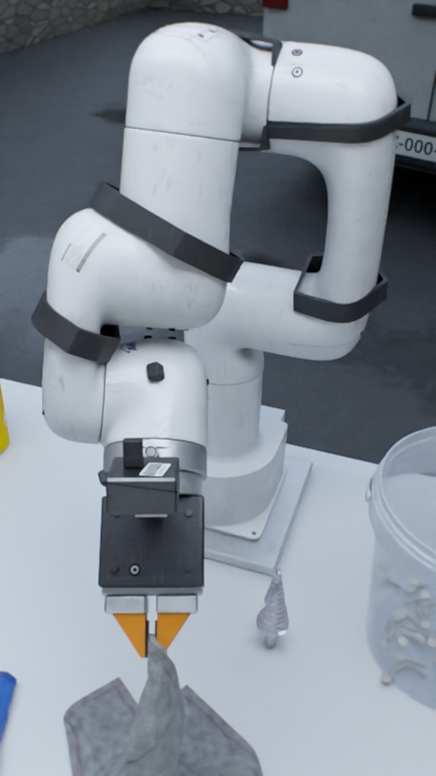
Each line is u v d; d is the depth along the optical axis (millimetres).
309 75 530
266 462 785
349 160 548
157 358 545
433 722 644
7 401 1010
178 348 556
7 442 927
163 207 493
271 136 554
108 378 532
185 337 726
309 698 659
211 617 727
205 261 507
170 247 491
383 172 564
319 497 874
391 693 666
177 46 468
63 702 648
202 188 493
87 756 594
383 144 548
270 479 807
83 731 608
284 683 670
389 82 538
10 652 687
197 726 629
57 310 509
